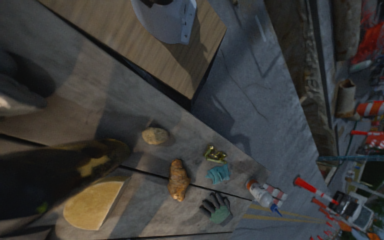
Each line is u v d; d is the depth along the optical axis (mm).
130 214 252
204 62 371
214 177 344
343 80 2465
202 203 361
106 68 172
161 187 273
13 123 143
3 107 116
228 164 373
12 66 125
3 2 120
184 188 265
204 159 316
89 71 164
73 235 209
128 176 226
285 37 1841
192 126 270
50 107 155
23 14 127
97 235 229
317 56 1848
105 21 242
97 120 182
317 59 1883
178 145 265
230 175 394
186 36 324
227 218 428
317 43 1702
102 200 196
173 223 323
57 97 156
